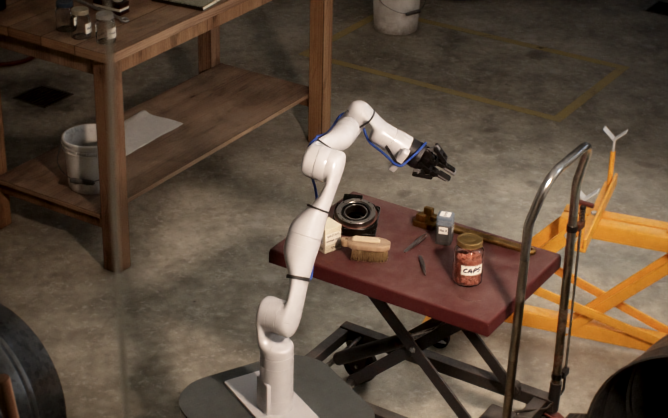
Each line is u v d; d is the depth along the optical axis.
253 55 7.264
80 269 5.371
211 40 6.478
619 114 6.724
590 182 6.098
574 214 4.072
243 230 5.662
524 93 6.916
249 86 6.346
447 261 4.189
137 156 5.707
